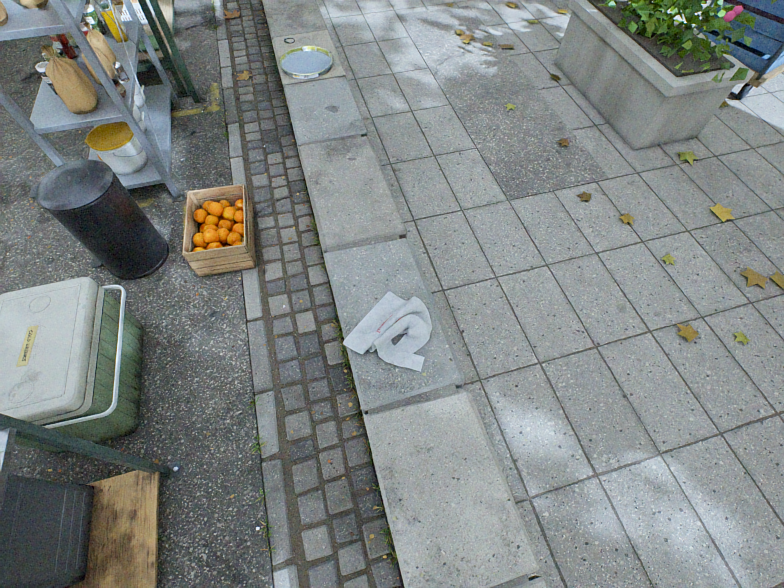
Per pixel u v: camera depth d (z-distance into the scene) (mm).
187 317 1974
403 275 1515
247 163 2579
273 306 2013
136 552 1373
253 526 1507
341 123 2004
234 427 1698
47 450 1579
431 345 1364
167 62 2751
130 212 1859
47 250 2186
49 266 2130
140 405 1743
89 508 1422
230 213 2164
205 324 1955
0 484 864
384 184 1777
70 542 1299
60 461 1621
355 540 1492
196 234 2047
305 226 2296
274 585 1415
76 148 2631
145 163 2311
